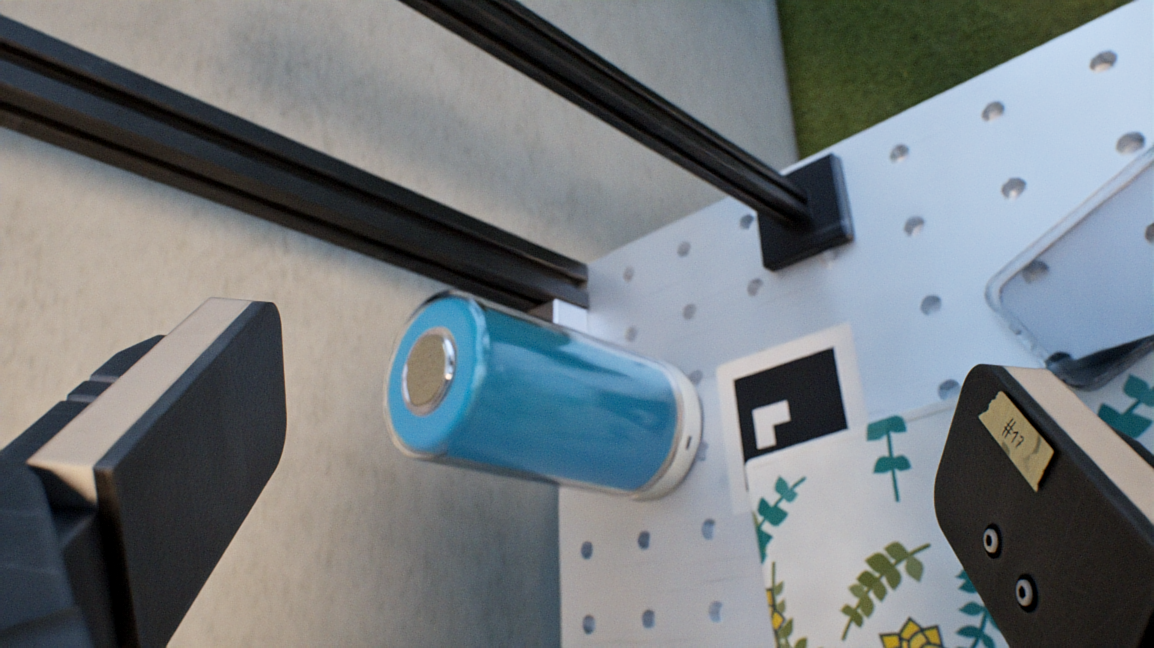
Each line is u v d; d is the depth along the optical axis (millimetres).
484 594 842
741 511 535
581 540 627
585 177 1162
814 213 540
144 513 73
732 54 1591
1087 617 76
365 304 847
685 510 567
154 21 781
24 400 617
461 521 849
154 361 83
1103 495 75
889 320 497
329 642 719
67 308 656
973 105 495
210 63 808
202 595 661
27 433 78
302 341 786
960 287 472
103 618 71
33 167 670
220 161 496
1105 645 73
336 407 790
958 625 427
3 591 53
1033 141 465
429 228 605
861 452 486
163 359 84
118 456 69
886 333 496
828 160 543
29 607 52
